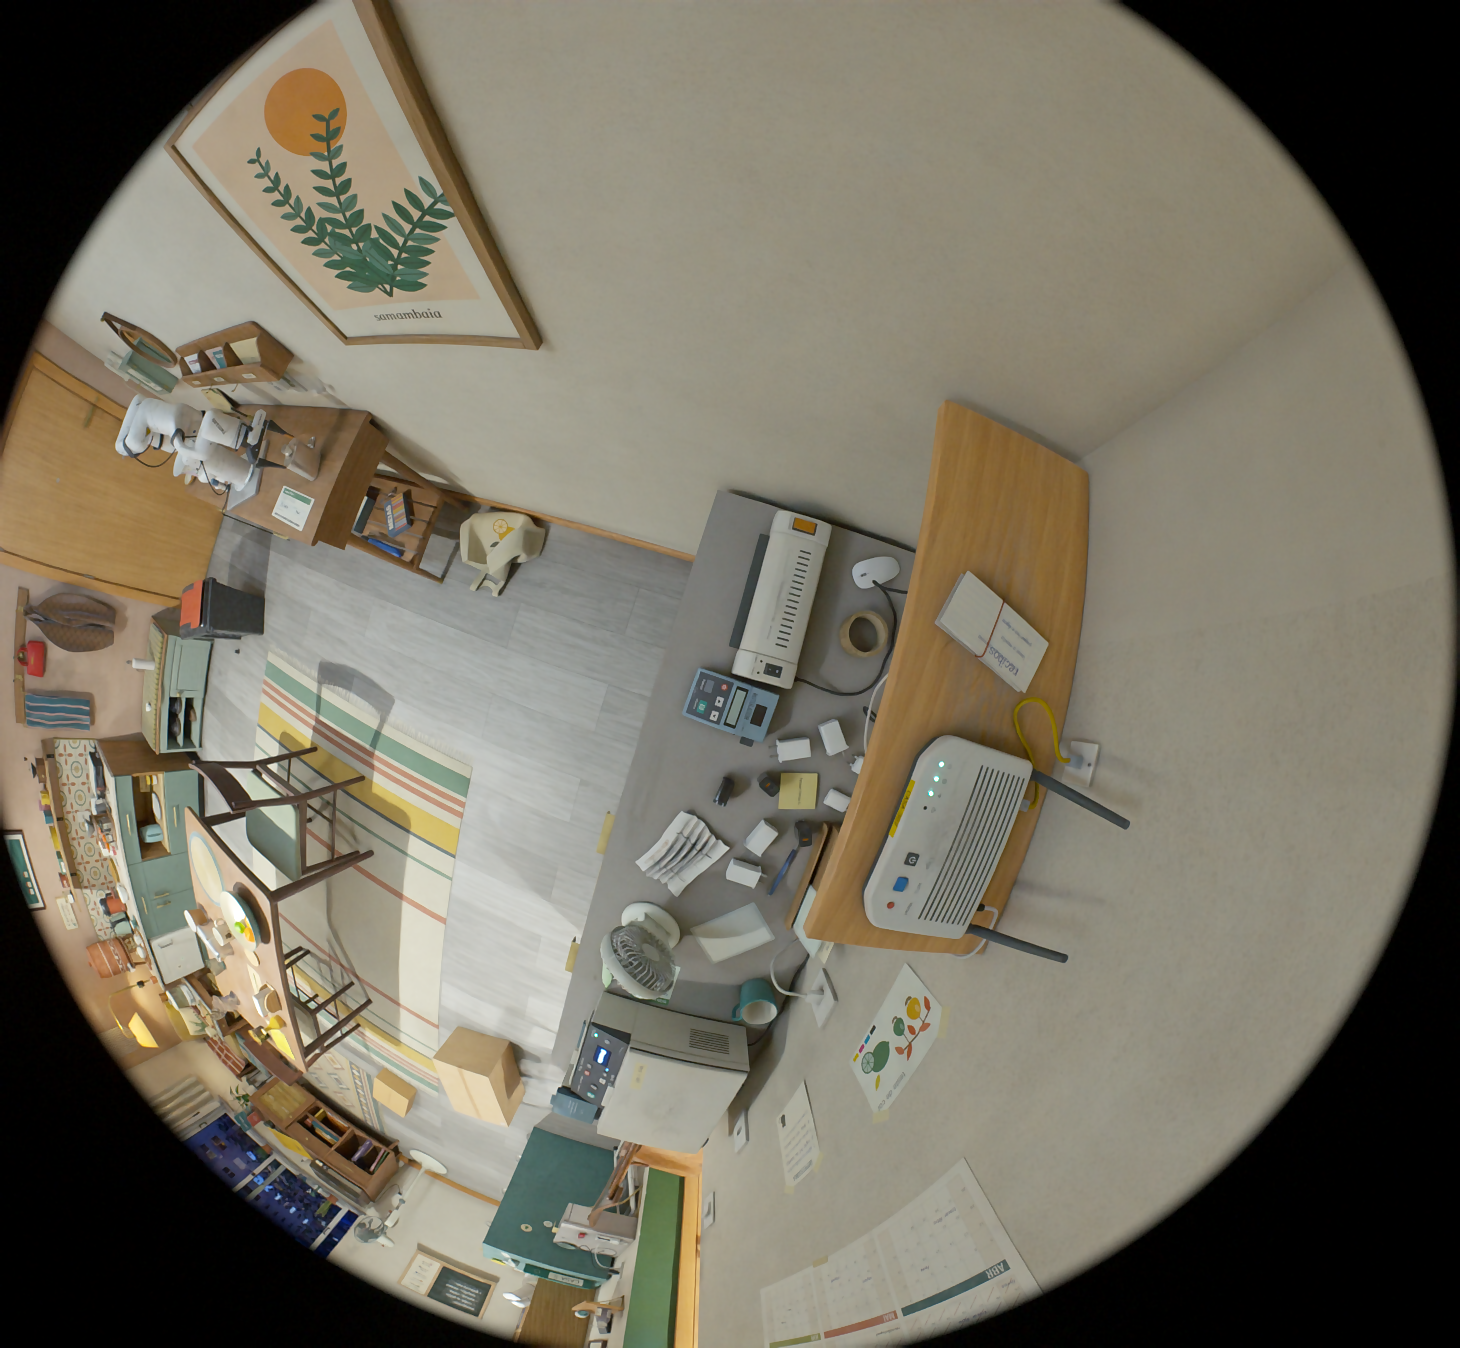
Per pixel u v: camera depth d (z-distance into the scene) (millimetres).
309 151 154
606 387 710
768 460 822
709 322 496
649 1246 535
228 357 583
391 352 674
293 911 1531
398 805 1633
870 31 98
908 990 473
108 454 675
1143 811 260
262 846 1149
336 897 1561
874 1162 280
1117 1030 161
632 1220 706
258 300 437
